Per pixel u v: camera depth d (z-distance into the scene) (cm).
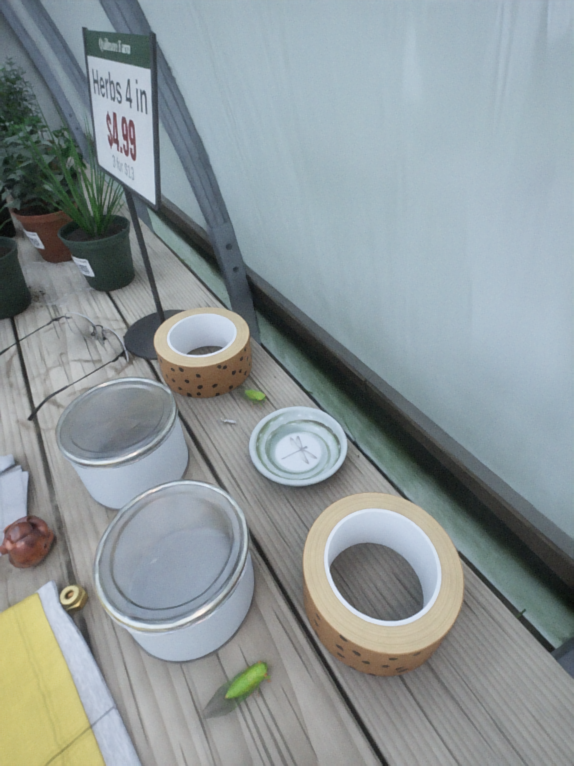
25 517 34.4
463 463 78.2
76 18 130.6
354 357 95.7
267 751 25.9
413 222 53.5
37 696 27.5
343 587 32.9
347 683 28.3
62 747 25.6
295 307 111.9
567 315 42.0
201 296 65.5
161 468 37.0
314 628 30.1
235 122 80.8
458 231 47.8
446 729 26.5
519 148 35.5
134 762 25.2
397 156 48.7
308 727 26.7
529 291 44.3
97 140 48.4
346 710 27.3
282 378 51.1
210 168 108.8
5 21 240.3
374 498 33.0
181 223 172.7
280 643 30.1
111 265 64.3
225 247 123.8
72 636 29.9
